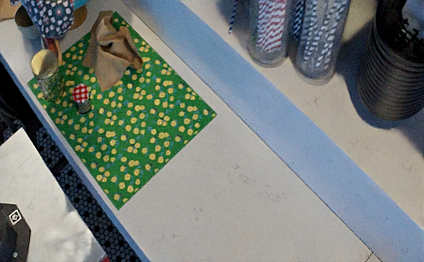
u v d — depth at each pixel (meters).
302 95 0.985
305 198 1.117
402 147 0.922
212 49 1.157
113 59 1.257
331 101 0.978
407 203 0.863
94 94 1.267
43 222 1.252
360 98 0.928
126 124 1.220
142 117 1.230
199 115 1.231
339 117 0.958
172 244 1.065
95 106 1.248
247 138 1.198
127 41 1.267
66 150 1.201
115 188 1.132
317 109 0.968
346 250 1.052
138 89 1.273
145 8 1.334
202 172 1.153
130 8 1.417
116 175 1.149
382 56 0.816
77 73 1.303
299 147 1.074
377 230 0.989
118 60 1.257
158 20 1.308
